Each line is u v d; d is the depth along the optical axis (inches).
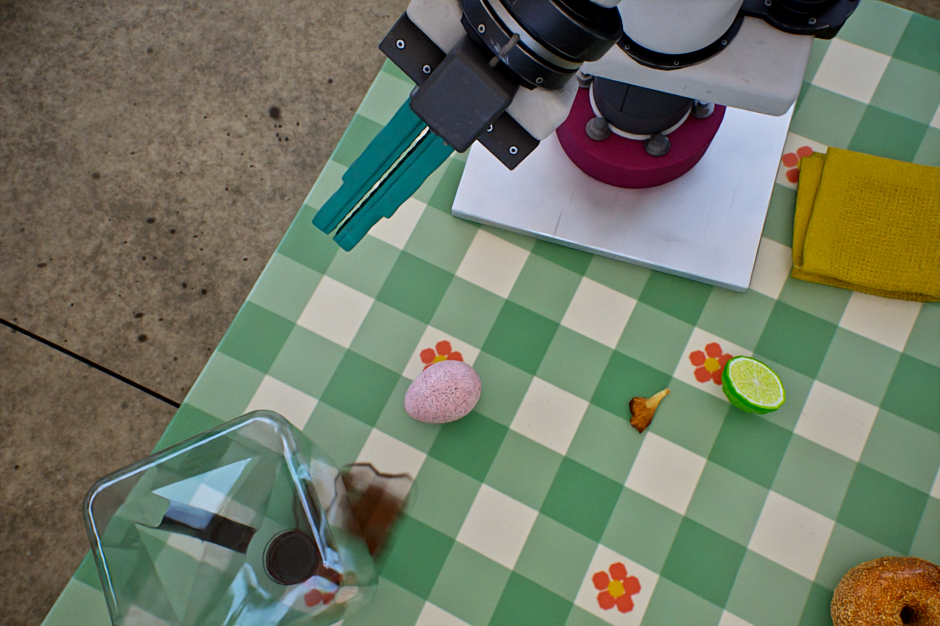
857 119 37.57
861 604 30.68
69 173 70.16
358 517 33.48
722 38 29.62
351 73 72.21
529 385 34.76
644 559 32.89
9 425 64.84
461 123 14.70
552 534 33.19
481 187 36.35
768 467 33.73
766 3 29.58
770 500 33.40
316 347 35.38
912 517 33.18
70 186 69.86
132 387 65.39
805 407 34.32
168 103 71.71
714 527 33.16
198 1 74.18
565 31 13.76
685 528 33.17
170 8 74.03
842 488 33.48
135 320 66.79
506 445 34.13
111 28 73.58
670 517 33.28
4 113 71.61
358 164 17.14
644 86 30.75
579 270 36.04
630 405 34.45
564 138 35.90
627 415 34.36
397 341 35.37
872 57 38.31
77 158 70.50
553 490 33.62
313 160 70.16
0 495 63.51
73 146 70.79
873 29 38.66
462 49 14.08
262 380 35.05
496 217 35.97
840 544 32.95
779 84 29.19
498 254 36.31
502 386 34.77
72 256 68.28
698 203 35.93
